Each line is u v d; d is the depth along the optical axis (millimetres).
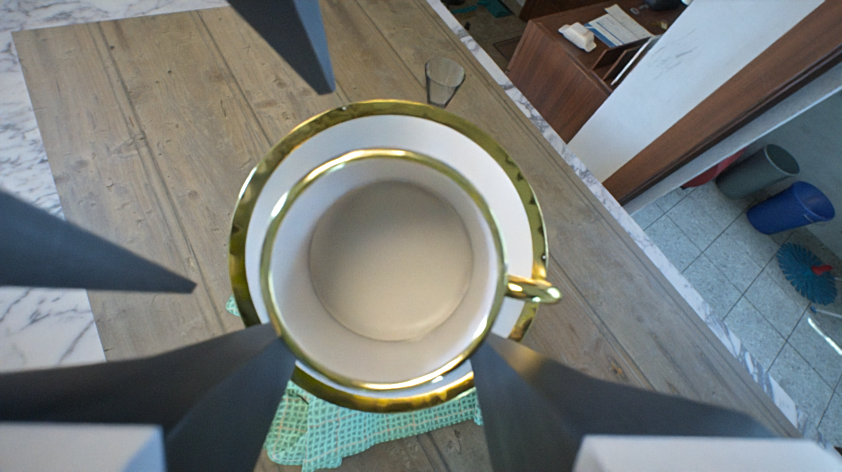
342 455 280
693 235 1813
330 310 116
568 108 848
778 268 1845
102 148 371
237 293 112
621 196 741
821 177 1803
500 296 70
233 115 429
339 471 290
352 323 118
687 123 571
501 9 2406
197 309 321
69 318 297
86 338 293
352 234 119
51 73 398
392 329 121
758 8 452
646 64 593
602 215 493
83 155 363
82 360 286
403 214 121
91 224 334
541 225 123
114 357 291
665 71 574
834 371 1611
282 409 282
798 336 1659
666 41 553
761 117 608
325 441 272
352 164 67
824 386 1558
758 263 1828
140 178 366
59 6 446
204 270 338
